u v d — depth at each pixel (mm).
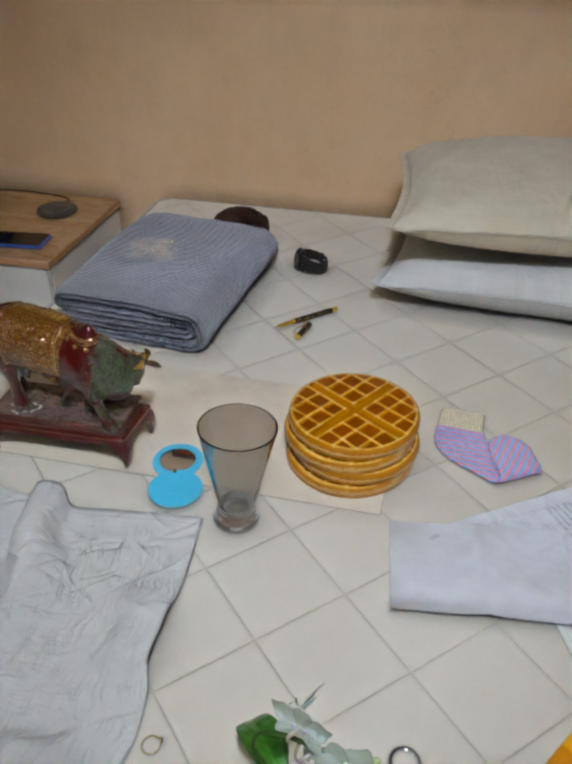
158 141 1846
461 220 1226
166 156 1863
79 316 1300
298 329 1337
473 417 1119
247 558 899
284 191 1841
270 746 626
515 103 1608
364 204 1811
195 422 1114
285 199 1852
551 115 1604
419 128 1683
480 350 1281
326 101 1698
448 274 1330
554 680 765
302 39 1638
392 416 1006
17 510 958
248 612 834
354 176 1779
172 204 1822
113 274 1323
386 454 957
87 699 740
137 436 1086
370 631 814
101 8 1702
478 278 1320
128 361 966
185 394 1172
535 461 1031
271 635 809
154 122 1821
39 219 1834
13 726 716
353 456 949
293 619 827
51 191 1994
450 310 1395
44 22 1750
